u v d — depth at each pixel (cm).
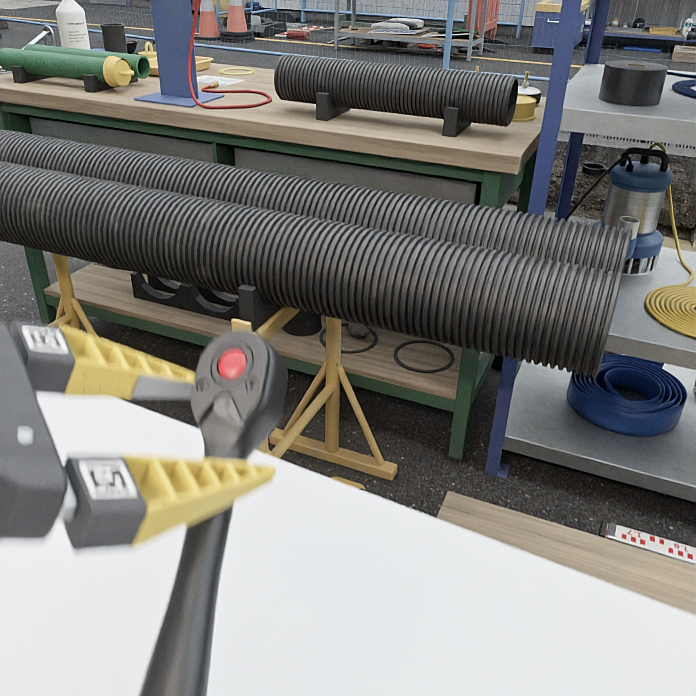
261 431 35.0
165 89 186.2
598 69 180.5
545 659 53.3
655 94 141.8
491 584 59.3
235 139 175.9
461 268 114.1
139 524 26.5
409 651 53.6
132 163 159.0
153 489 28.9
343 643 54.1
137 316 221.0
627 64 145.0
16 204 145.8
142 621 55.4
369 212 138.4
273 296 129.1
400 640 54.4
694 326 160.7
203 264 131.0
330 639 54.4
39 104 190.6
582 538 146.1
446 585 59.1
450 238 132.3
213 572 31.3
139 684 50.8
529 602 57.8
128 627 54.9
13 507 24.2
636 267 189.4
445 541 63.4
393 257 118.2
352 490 68.9
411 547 62.7
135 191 139.4
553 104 139.8
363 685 51.1
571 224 130.2
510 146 151.4
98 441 74.6
